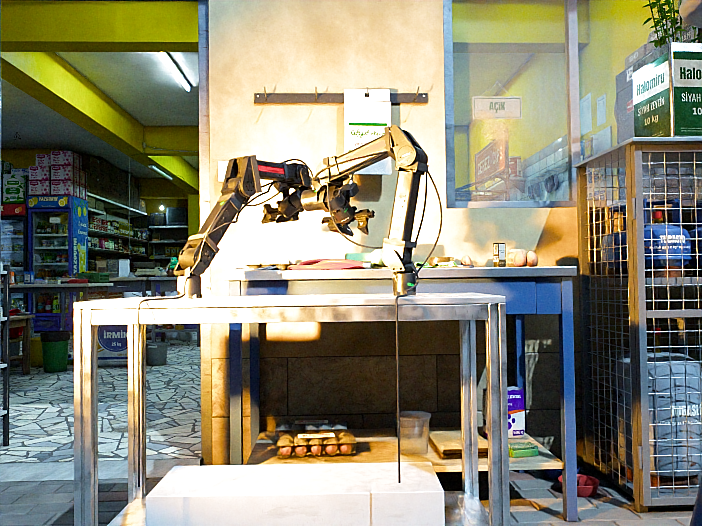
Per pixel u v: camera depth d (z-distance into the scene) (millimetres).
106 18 4697
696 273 2134
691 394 2075
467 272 1917
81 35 4686
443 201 2495
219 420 2430
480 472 2426
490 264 2496
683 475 2071
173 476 1638
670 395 2070
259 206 2462
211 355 2438
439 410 2468
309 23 2491
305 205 1751
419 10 2512
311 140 2479
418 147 1659
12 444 2941
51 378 4959
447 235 2491
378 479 1591
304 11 2492
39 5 4678
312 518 1490
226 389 2434
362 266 1911
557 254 2508
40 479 2412
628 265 2250
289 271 1894
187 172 11527
